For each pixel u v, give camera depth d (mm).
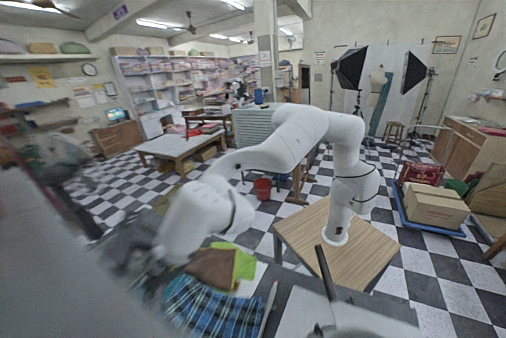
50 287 126
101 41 3551
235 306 437
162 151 2696
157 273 258
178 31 4548
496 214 1473
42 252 159
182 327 394
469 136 1807
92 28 3065
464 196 1665
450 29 2498
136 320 107
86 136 3685
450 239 1378
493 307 901
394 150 3117
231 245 619
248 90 8441
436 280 1106
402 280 1150
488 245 1264
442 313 929
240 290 490
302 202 2031
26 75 2625
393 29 2865
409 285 1111
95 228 896
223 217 273
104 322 105
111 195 2467
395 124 3132
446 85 2898
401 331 307
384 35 2975
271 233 1708
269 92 2197
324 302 379
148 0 2251
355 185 511
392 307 403
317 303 379
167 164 3188
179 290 481
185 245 252
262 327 390
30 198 261
